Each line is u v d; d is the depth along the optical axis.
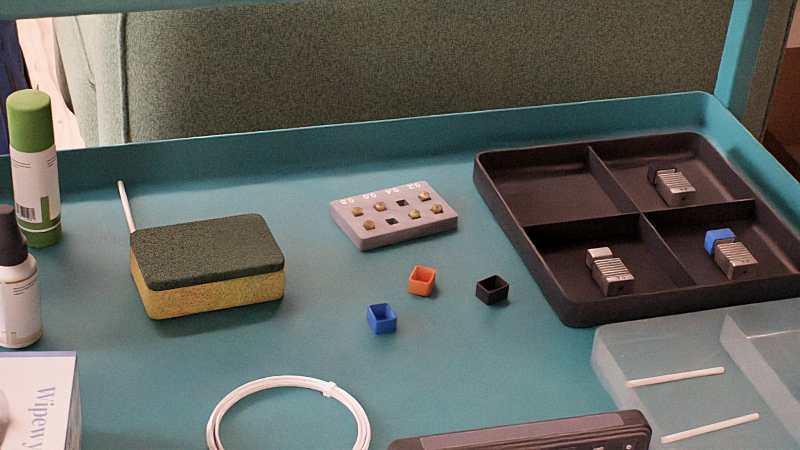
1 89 1.663
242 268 0.938
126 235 1.016
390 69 1.275
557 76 1.335
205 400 0.875
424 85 1.295
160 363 0.901
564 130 1.167
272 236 0.972
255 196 1.070
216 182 1.083
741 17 1.132
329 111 1.281
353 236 1.025
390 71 1.276
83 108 1.404
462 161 1.134
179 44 1.201
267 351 0.918
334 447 0.848
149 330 0.928
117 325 0.930
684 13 1.336
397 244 1.030
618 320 0.965
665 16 1.332
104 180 1.064
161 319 0.938
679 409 0.899
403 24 1.253
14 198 1.044
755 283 0.984
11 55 1.663
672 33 1.345
